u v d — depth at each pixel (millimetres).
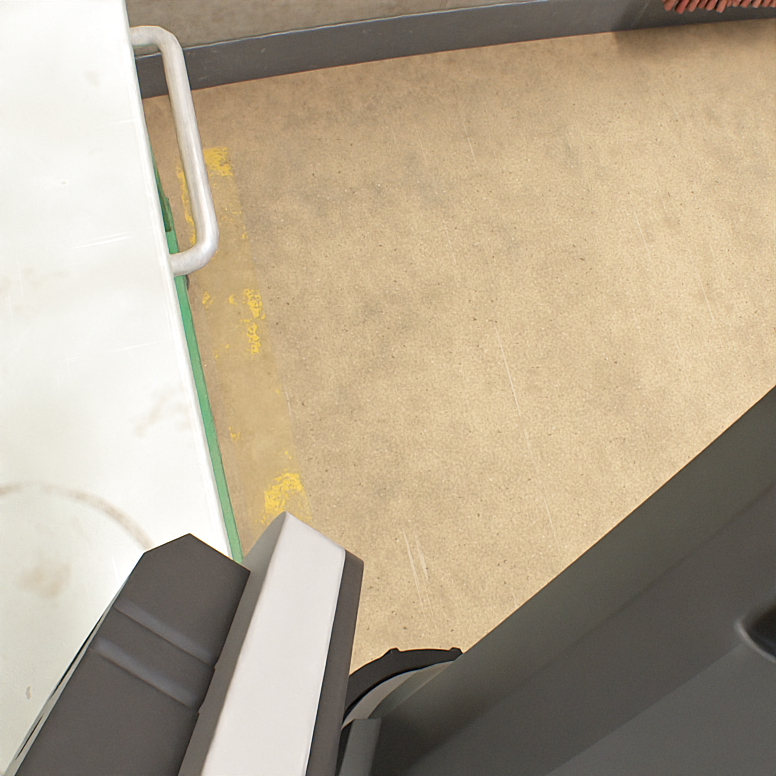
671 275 1258
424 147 1254
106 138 280
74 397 260
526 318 1213
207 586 57
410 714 57
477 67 1295
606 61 1330
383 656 69
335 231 1207
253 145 1219
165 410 262
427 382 1174
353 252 1203
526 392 1189
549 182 1266
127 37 291
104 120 281
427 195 1237
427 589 1112
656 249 1264
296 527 62
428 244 1220
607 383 1207
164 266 273
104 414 260
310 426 1141
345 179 1226
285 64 1227
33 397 258
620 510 1168
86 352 263
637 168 1292
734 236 1287
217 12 1083
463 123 1271
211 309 1159
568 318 1221
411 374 1174
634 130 1307
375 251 1207
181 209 1186
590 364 1210
